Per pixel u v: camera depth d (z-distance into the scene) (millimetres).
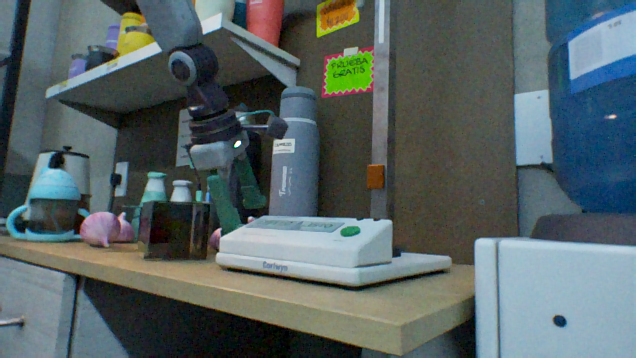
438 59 714
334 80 851
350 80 825
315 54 896
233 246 436
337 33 865
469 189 650
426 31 736
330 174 824
